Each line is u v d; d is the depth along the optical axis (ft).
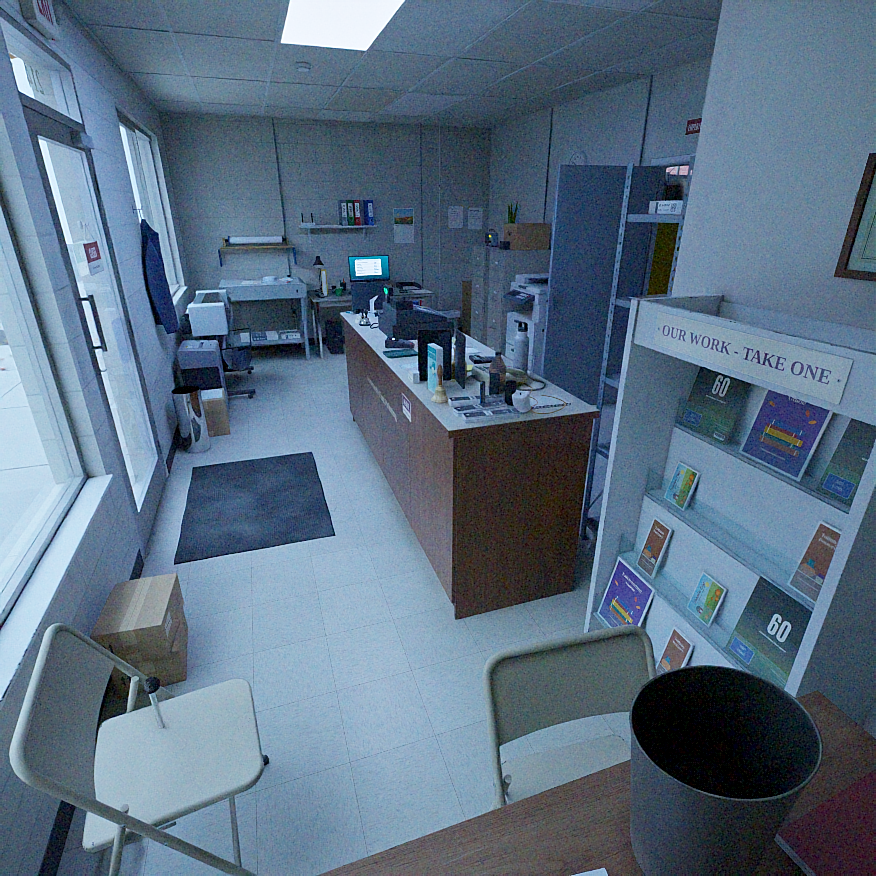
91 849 3.772
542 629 7.691
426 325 10.949
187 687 6.760
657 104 13.726
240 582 8.661
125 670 4.700
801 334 5.092
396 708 6.475
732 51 5.453
